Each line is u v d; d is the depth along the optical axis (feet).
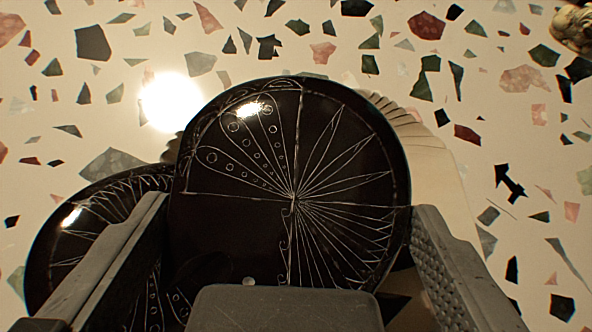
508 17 1.115
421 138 0.935
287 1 1.109
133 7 1.084
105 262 0.371
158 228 0.465
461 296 0.355
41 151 0.928
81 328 0.304
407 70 1.041
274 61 1.037
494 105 1.013
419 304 0.835
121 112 0.971
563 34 1.071
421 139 0.935
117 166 0.921
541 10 1.128
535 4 1.135
